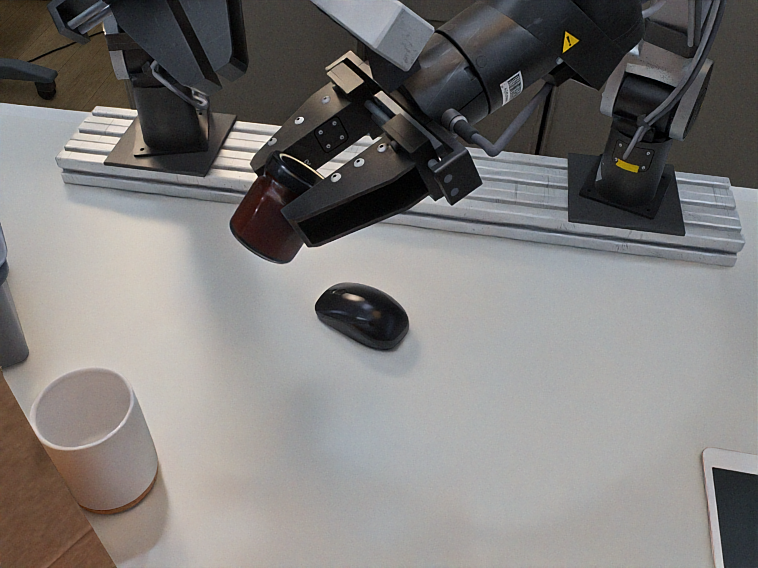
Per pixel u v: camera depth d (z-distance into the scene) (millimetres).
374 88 454
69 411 614
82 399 616
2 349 703
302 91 1632
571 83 1518
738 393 720
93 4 463
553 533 617
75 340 754
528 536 615
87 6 462
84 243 856
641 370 738
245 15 1522
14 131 1011
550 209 859
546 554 604
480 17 407
